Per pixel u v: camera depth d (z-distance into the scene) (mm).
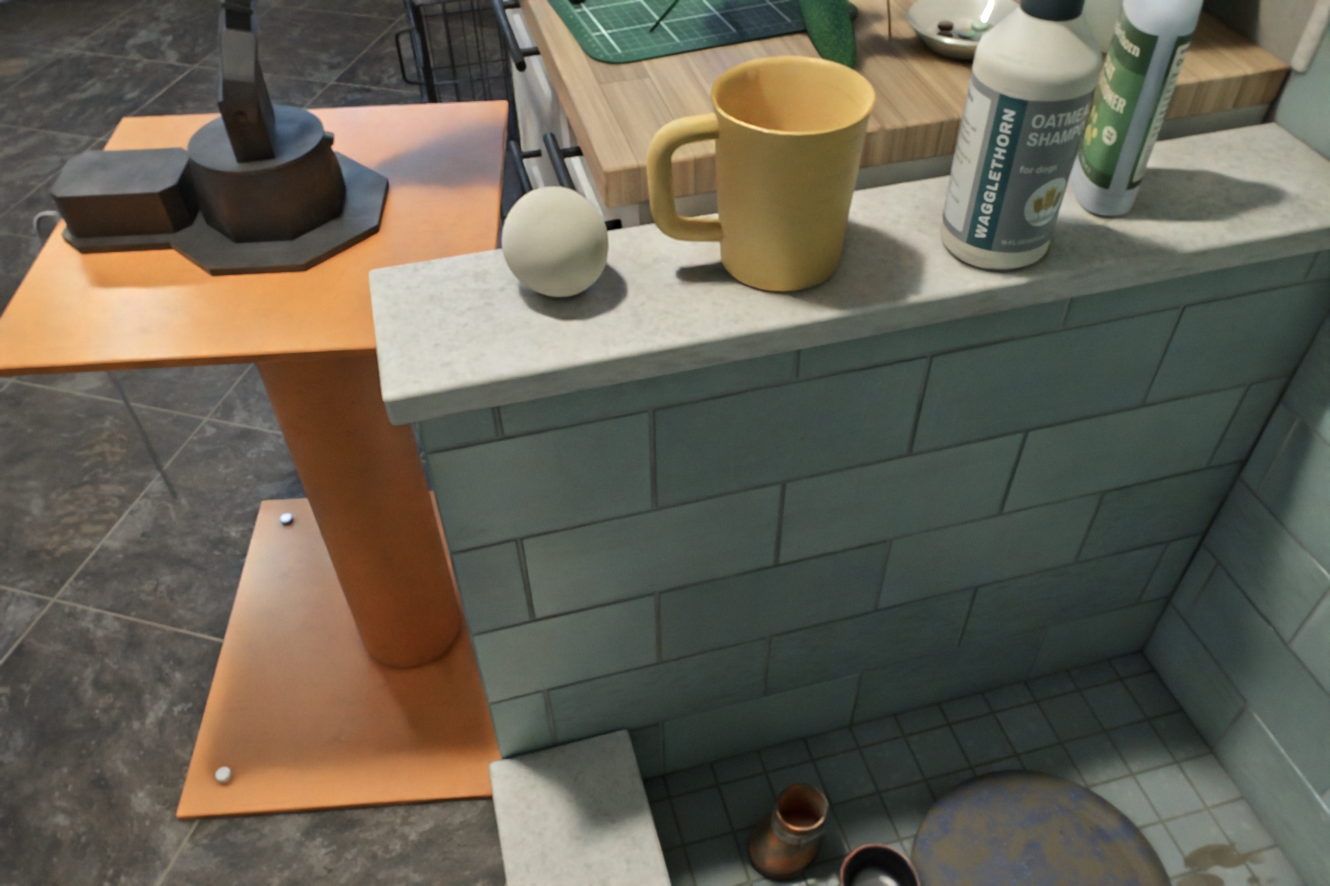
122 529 1677
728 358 659
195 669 1489
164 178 970
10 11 3130
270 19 3063
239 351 876
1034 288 689
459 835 1311
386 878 1274
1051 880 932
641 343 641
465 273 695
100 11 3121
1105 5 797
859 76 631
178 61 2875
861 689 1029
